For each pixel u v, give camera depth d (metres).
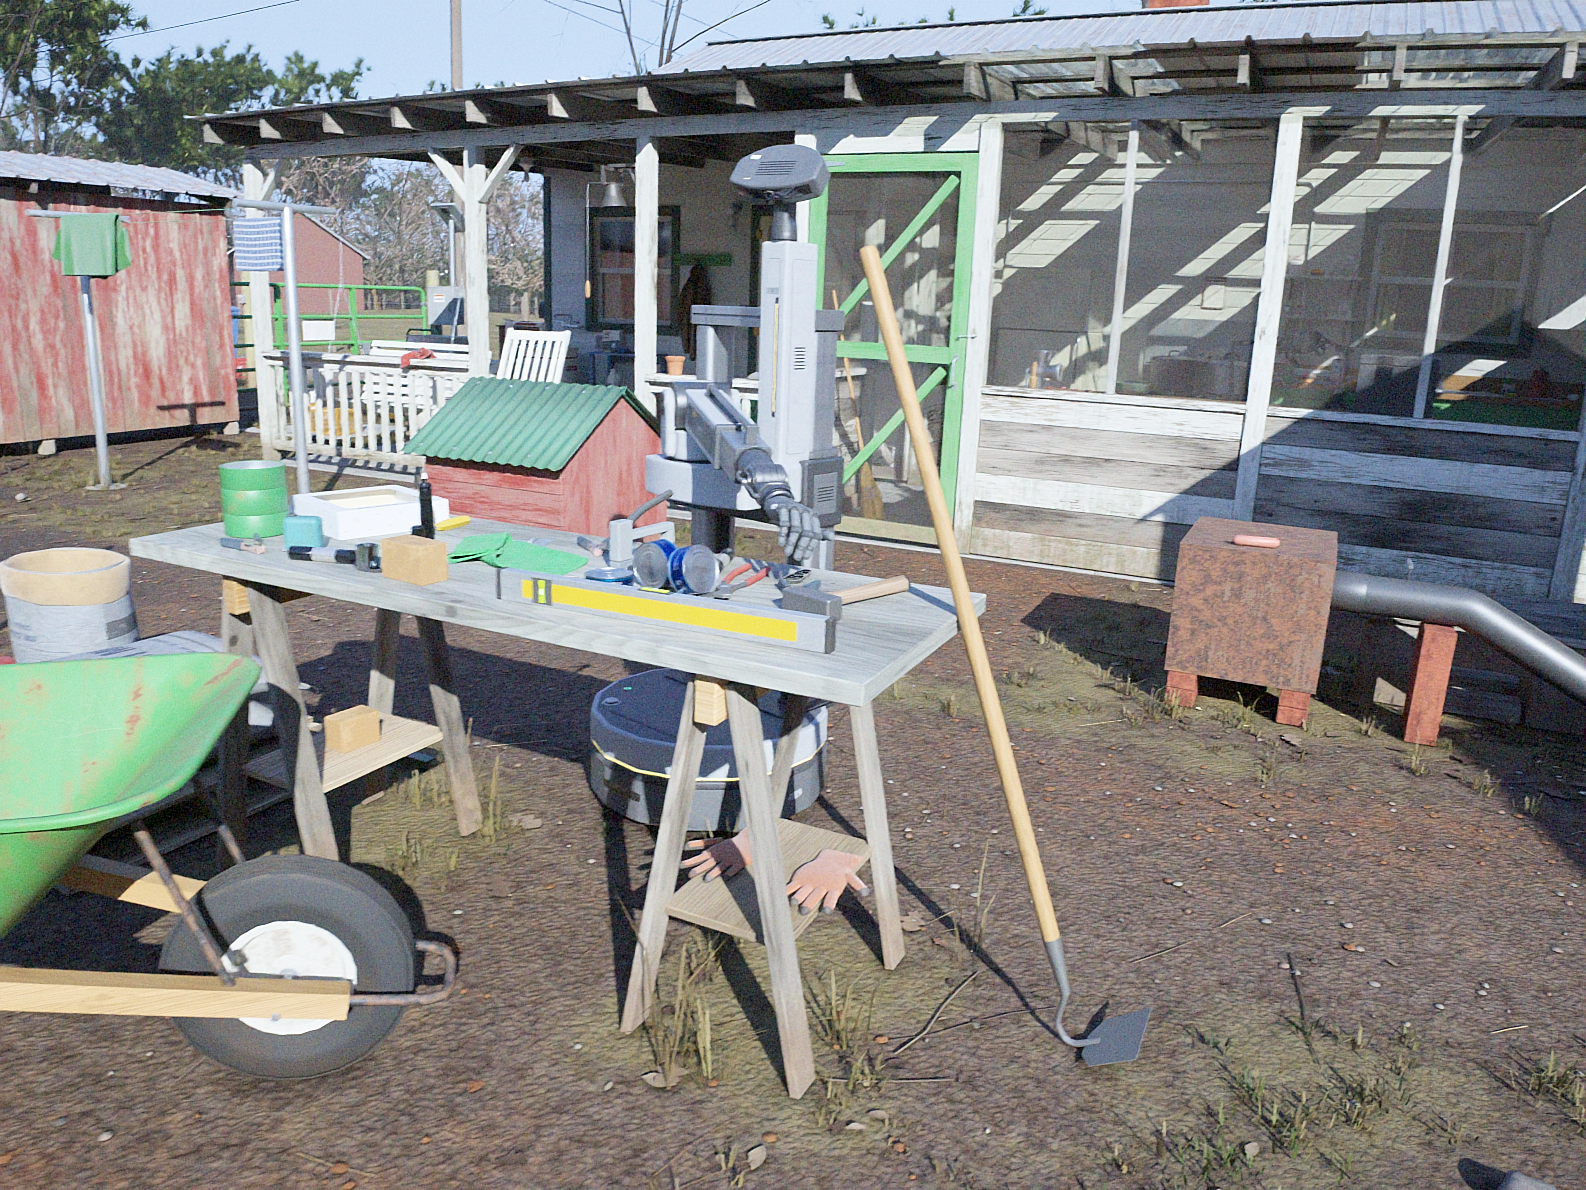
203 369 9.296
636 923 2.267
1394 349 7.619
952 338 5.604
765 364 2.538
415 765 2.971
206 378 9.335
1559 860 2.645
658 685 2.953
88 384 8.406
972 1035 1.948
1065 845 2.670
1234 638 3.536
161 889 1.773
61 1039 1.808
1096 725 3.474
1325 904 2.423
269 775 2.284
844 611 1.849
